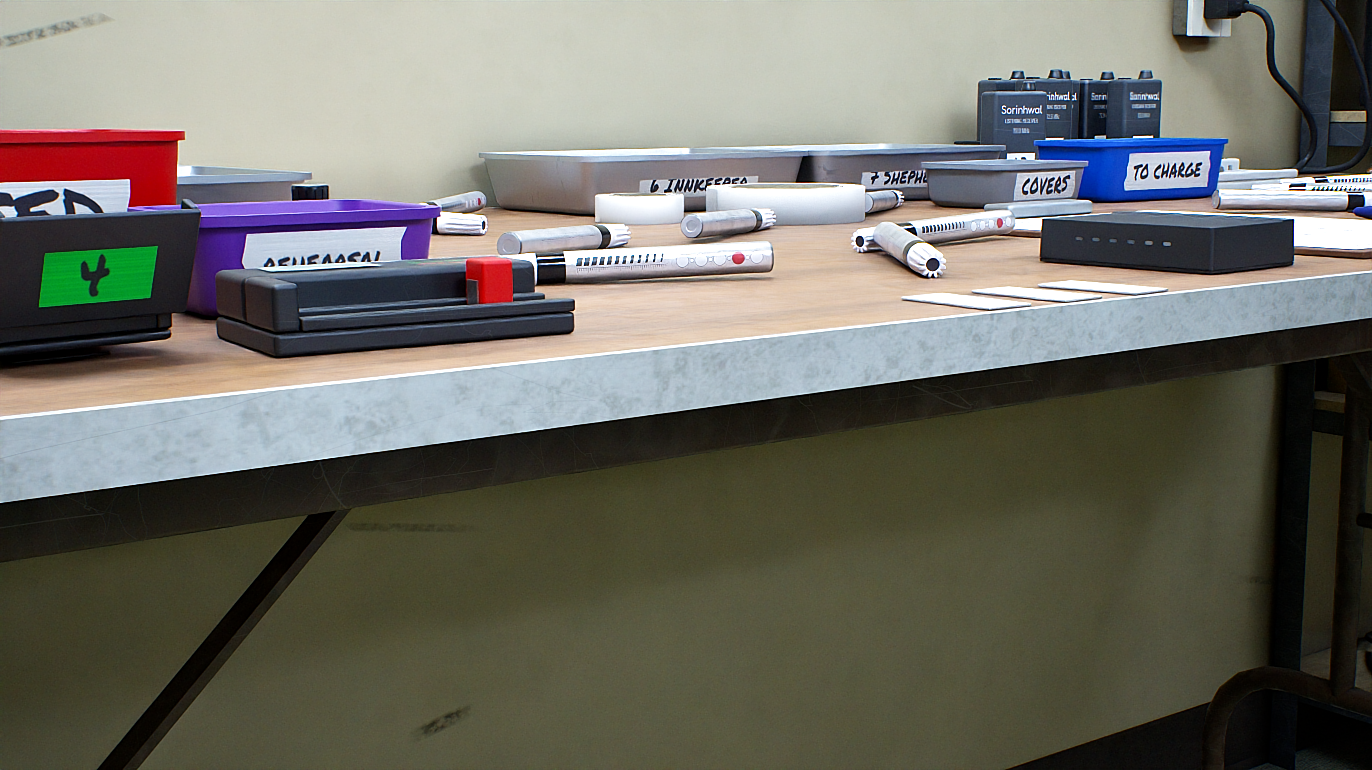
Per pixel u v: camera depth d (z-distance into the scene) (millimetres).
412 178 1359
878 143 1652
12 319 514
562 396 544
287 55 1285
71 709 1249
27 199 708
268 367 532
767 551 1633
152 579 1273
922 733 1793
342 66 1312
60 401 471
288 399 489
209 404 475
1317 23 2008
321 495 565
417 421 514
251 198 928
